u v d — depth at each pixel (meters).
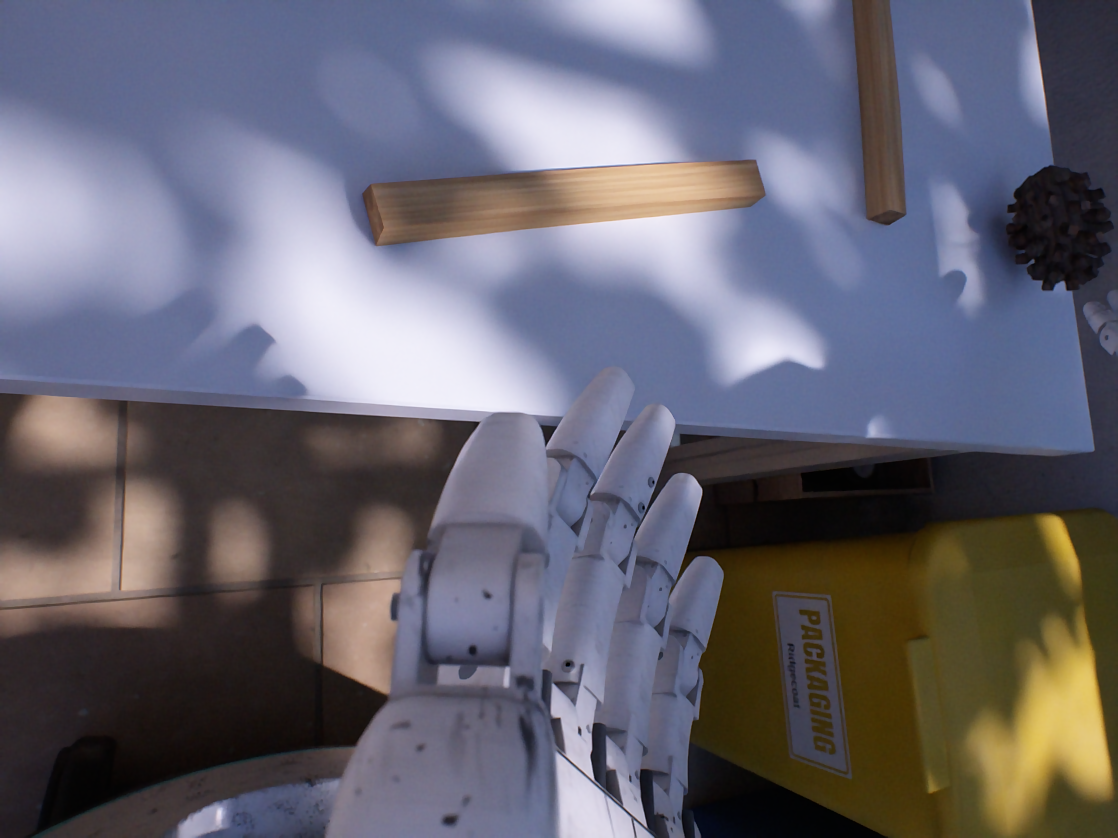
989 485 1.223
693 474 0.896
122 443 0.901
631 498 0.178
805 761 0.906
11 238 0.265
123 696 0.857
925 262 0.502
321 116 0.325
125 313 0.277
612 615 0.162
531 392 0.350
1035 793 0.748
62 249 0.271
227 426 0.954
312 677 0.952
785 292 0.437
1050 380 0.547
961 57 0.562
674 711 0.177
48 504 0.855
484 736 0.066
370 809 0.061
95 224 0.278
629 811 0.135
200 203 0.296
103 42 0.289
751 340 0.419
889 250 0.487
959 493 1.269
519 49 0.378
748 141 0.443
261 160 0.310
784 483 1.144
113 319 0.275
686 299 0.402
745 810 1.137
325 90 0.327
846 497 1.234
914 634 0.758
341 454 1.014
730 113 0.440
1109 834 0.802
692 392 0.393
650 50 0.419
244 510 0.947
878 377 0.462
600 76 0.400
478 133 0.359
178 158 0.295
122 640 0.866
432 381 0.328
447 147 0.350
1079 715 0.800
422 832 0.060
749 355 0.416
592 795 0.124
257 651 0.928
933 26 0.552
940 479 1.301
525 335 0.353
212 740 0.891
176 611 0.895
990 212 0.547
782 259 0.440
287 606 0.952
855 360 0.455
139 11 0.297
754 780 1.235
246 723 0.910
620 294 0.382
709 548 1.274
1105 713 0.822
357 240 0.323
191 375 0.284
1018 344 0.536
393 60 0.345
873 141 0.484
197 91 0.302
